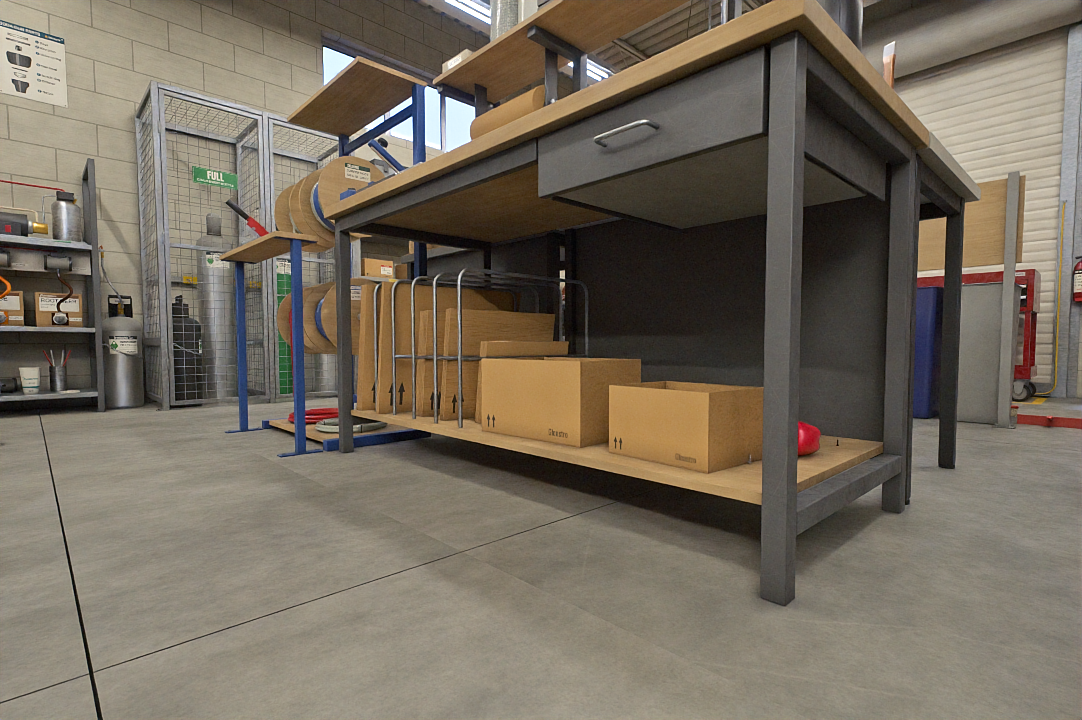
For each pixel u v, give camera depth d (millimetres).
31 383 3055
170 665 683
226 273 3830
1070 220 3905
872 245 1401
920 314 2868
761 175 1070
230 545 1086
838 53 856
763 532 849
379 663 684
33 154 3327
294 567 978
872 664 683
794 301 815
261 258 2382
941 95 4471
